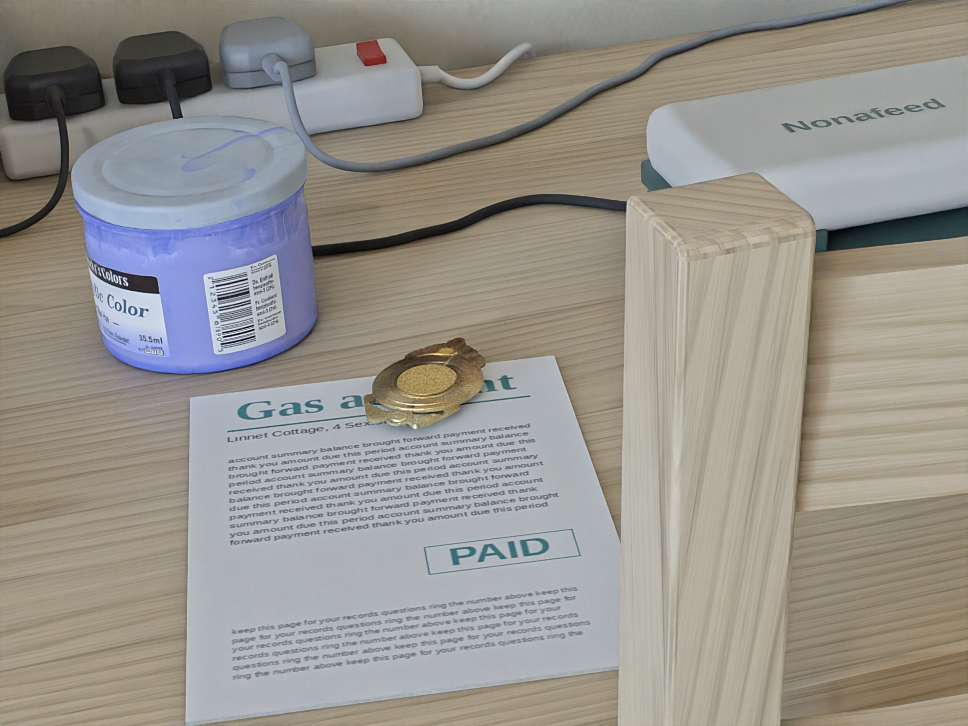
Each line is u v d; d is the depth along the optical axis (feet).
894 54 3.570
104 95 3.352
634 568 1.559
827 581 2.093
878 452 1.478
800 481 1.482
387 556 2.181
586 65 3.628
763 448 1.437
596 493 2.272
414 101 3.404
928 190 2.599
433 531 2.221
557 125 3.361
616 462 2.342
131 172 2.598
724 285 1.346
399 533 2.222
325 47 3.509
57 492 2.364
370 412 2.445
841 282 1.407
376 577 2.145
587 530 2.202
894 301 1.419
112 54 3.539
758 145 2.623
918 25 3.706
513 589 2.108
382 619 2.073
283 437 2.437
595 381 2.527
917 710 1.711
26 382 2.628
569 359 2.587
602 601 2.077
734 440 1.424
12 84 3.233
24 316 2.813
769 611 1.530
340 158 3.288
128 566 2.208
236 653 2.036
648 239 1.375
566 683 1.964
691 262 1.326
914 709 1.713
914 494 1.499
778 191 1.388
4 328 2.782
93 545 2.252
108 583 2.179
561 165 3.197
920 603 2.047
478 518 2.240
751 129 2.677
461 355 2.557
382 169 3.206
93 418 2.525
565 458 2.347
